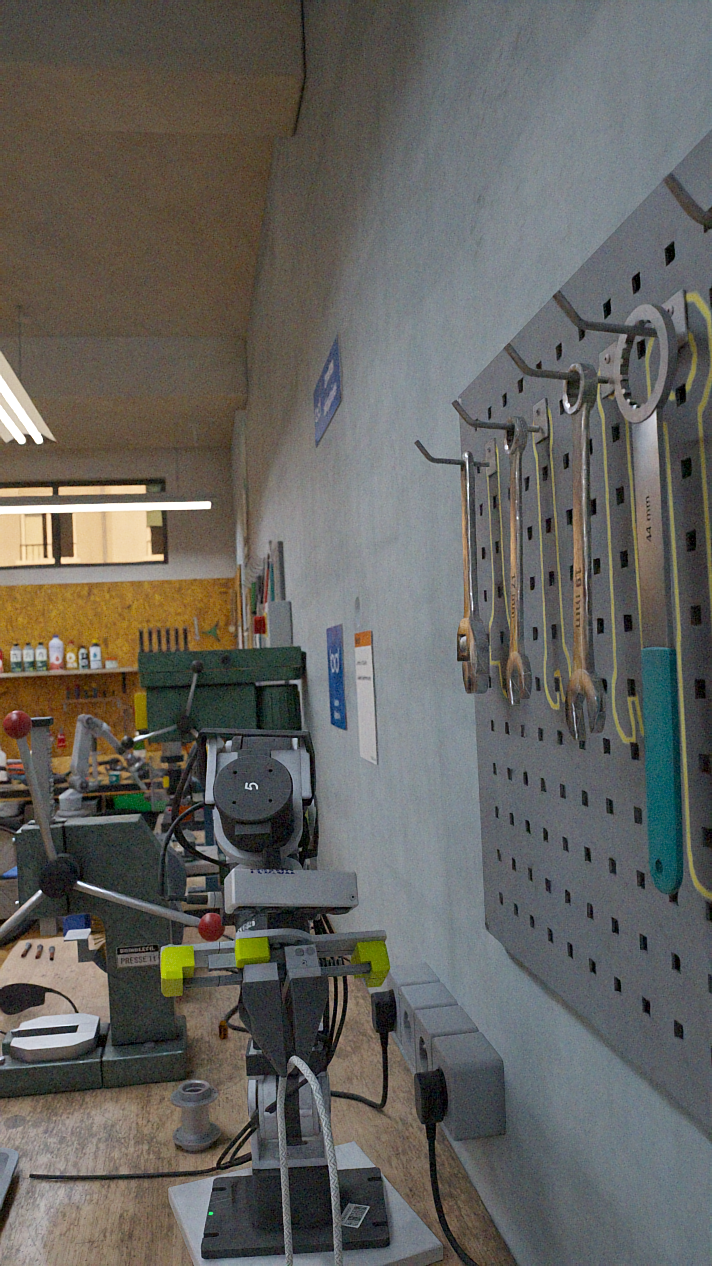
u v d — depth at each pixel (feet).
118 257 10.749
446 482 3.180
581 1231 2.221
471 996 3.135
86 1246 2.882
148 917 4.245
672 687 1.449
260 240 10.367
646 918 1.726
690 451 1.504
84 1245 2.888
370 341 4.379
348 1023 4.711
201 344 13.497
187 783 9.959
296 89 6.293
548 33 2.105
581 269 1.882
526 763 2.350
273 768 2.149
